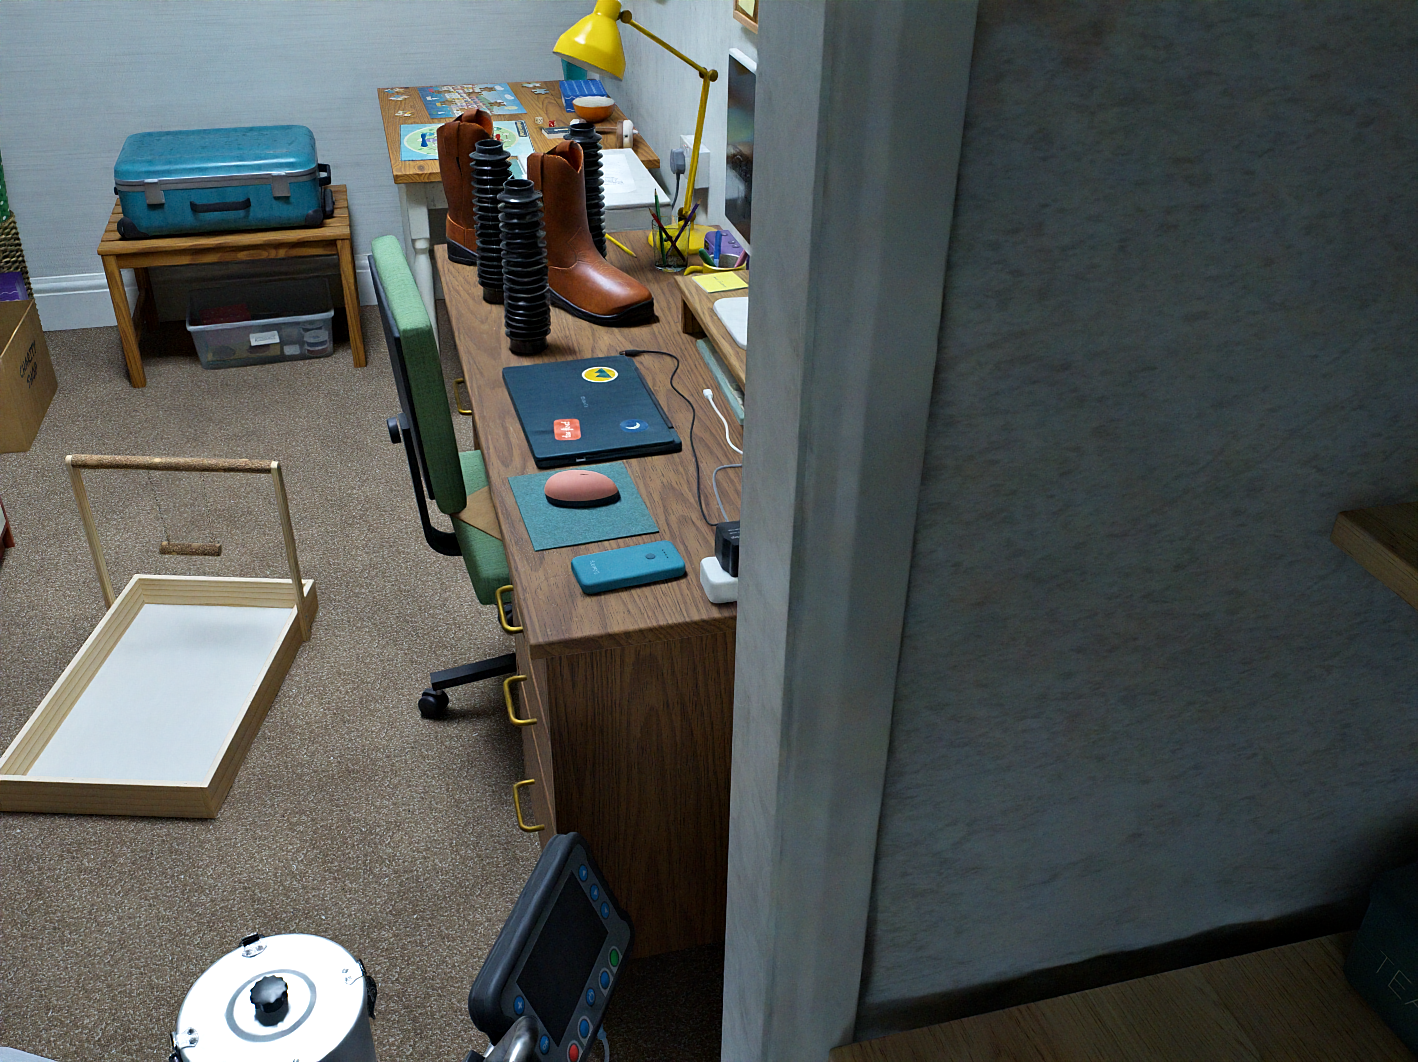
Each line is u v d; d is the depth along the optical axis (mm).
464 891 2145
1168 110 636
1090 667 830
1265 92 645
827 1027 931
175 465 2498
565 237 2310
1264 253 696
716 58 2767
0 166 3663
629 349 2203
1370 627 882
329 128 3978
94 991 1965
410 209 3206
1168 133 643
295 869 2179
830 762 791
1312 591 848
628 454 1897
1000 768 859
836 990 911
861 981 941
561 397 2021
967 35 572
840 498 693
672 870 1798
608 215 2794
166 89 3803
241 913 2097
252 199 3566
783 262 668
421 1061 1872
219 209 3524
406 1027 1920
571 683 1578
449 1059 1876
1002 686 818
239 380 3777
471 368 2152
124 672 2609
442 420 1959
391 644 2713
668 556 1646
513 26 3962
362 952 2035
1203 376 730
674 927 1861
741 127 2052
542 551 1681
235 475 3305
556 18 3983
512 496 1799
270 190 3566
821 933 873
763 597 788
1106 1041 928
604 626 1544
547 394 2029
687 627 1560
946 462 714
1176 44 619
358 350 3835
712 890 1841
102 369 3824
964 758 844
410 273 2043
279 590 2781
